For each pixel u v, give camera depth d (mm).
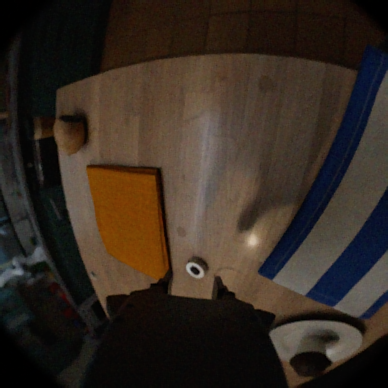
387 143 115
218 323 83
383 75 92
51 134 352
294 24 680
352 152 134
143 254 330
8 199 1256
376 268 146
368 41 516
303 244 184
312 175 170
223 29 868
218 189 229
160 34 1056
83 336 2288
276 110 168
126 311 84
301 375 167
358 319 176
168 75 211
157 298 108
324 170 153
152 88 228
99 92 282
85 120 326
